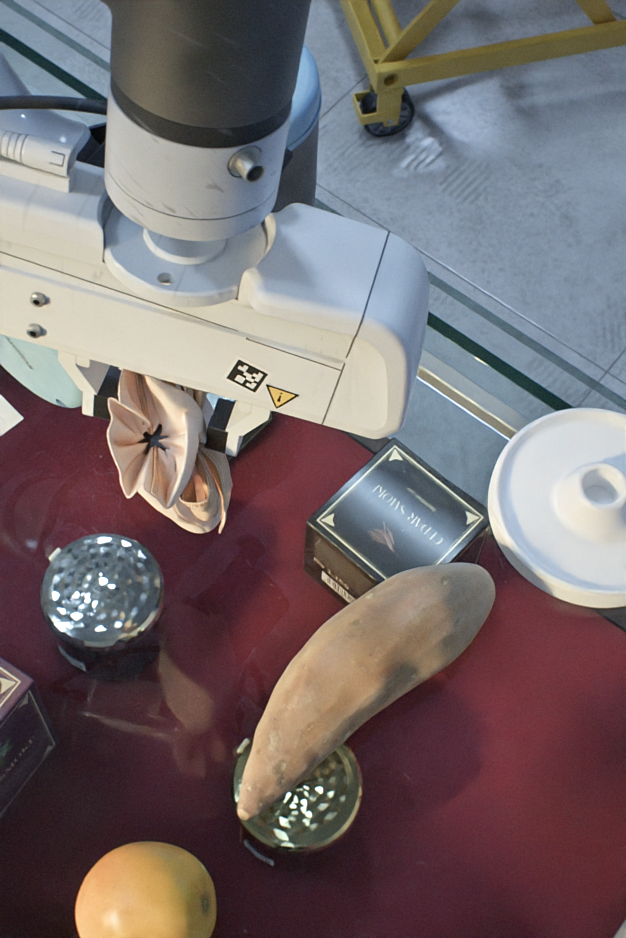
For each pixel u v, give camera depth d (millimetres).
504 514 791
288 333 515
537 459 811
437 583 731
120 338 534
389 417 529
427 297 525
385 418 530
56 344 546
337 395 530
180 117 430
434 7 1902
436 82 2142
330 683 705
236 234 475
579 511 781
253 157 445
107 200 517
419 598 724
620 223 2014
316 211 517
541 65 2164
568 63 2167
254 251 510
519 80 2147
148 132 440
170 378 546
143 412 588
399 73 1961
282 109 446
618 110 2121
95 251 502
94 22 2189
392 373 506
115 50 433
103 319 529
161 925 630
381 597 726
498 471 801
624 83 2149
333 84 2135
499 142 2085
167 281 503
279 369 527
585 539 787
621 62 2170
